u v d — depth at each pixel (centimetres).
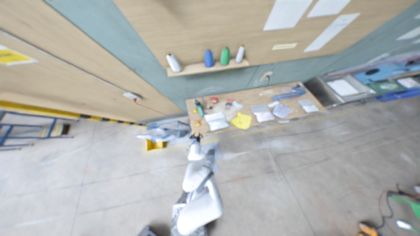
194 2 32.7
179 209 100.0
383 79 109.7
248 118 96.9
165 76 65.7
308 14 43.8
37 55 39.3
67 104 74.3
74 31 34.4
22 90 54.1
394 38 74.7
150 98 90.1
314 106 98.5
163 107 116.7
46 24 31.5
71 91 62.1
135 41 41.4
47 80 51.1
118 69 53.1
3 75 44.3
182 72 55.5
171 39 42.6
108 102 82.7
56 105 72.8
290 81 116.0
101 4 29.7
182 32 40.8
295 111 100.8
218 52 54.2
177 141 161.5
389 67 100.5
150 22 35.5
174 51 48.4
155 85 72.9
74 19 31.6
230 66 57.7
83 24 33.2
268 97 108.4
